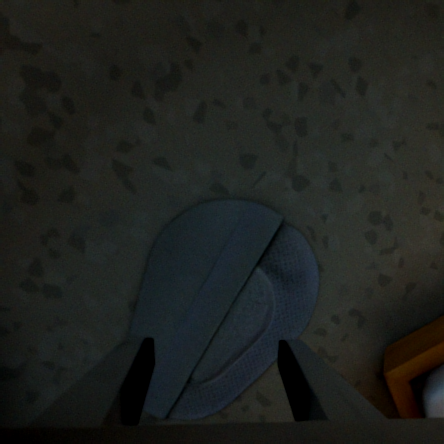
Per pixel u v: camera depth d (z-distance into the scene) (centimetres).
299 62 12.6
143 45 11.3
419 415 14.9
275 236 14.5
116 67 11.3
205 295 14.3
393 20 12.8
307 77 12.8
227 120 12.7
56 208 12.3
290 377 10.6
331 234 15.1
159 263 13.7
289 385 10.7
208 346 15.2
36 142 11.5
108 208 12.7
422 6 12.9
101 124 11.8
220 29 11.7
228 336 15.2
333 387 9.4
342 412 8.2
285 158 13.6
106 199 12.6
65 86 11.2
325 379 9.8
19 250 12.4
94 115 11.6
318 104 13.2
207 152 12.9
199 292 14.2
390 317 17.1
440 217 16.0
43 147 11.6
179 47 11.6
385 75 13.4
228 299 14.6
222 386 16.1
